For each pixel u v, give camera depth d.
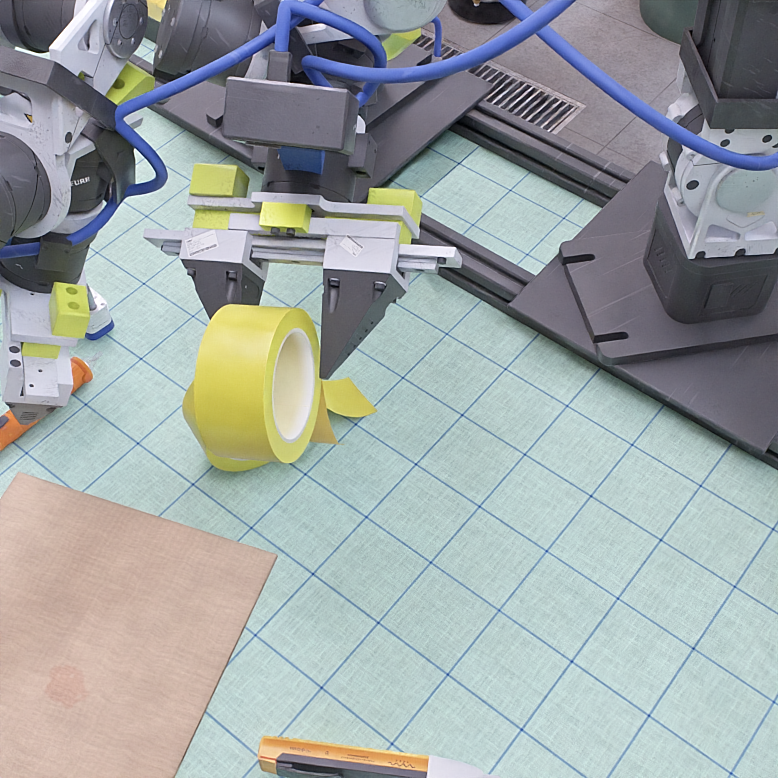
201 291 0.666
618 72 2.374
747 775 0.681
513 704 0.708
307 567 0.768
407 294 0.929
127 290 0.929
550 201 1.002
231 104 0.574
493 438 0.837
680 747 0.691
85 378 0.853
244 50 0.599
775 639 0.737
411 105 1.028
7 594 0.748
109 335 0.898
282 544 0.779
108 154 0.638
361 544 0.779
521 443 0.835
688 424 0.847
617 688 0.715
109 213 0.688
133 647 0.725
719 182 0.741
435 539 0.782
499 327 0.907
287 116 0.572
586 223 0.984
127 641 0.728
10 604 0.744
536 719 0.702
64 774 0.674
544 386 0.869
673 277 0.831
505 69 2.378
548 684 0.716
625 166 2.184
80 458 0.823
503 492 0.807
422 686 0.715
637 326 0.847
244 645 0.731
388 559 0.772
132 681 0.711
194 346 0.891
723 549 0.779
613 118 2.277
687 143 0.532
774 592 0.759
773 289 0.873
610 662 0.726
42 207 0.615
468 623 0.742
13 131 0.606
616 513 0.797
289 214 0.639
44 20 0.598
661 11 2.409
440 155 1.040
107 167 0.647
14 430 0.818
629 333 0.843
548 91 2.332
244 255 0.657
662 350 0.833
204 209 0.677
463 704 0.707
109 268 0.945
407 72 0.522
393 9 0.609
